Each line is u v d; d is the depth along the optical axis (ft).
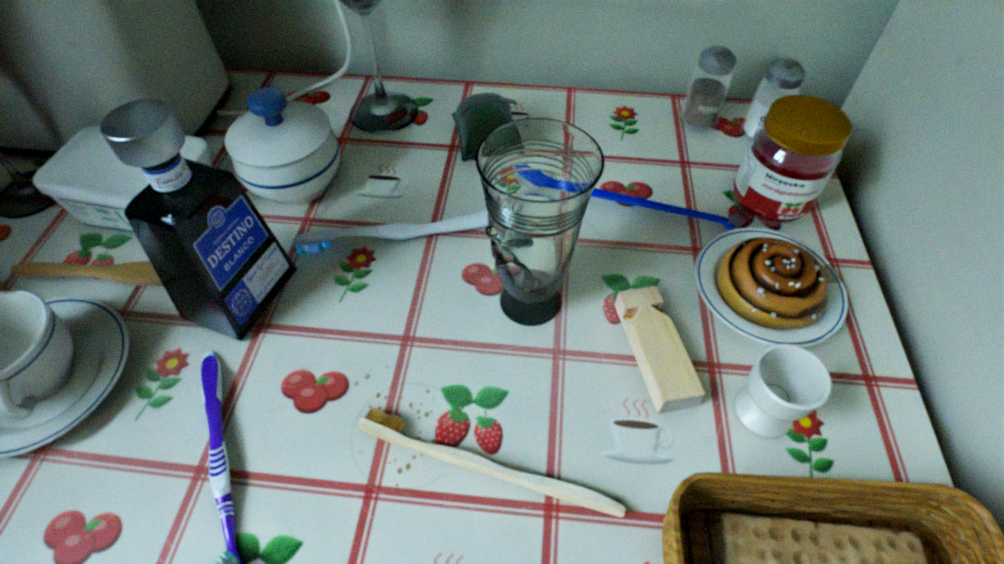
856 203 1.862
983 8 1.346
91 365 1.392
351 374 1.402
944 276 1.421
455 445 1.293
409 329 1.484
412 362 1.424
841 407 1.354
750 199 1.688
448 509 1.206
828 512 1.176
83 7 1.471
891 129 1.695
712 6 1.930
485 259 1.631
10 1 1.439
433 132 1.985
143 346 1.446
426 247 1.658
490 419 1.332
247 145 1.581
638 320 1.427
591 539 1.170
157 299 1.538
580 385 1.388
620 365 1.422
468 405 1.353
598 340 1.467
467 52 2.160
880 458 1.276
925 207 1.515
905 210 1.600
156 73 1.691
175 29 1.748
